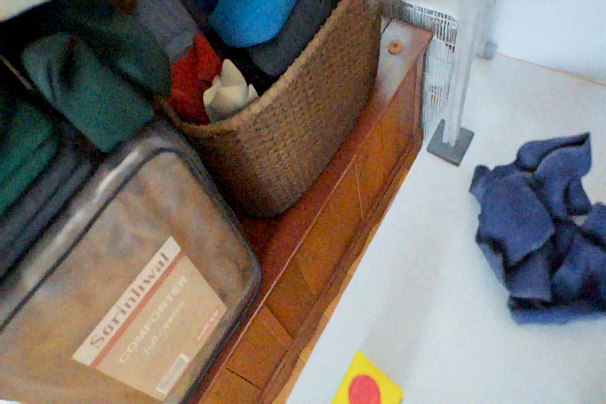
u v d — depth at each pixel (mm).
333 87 812
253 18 611
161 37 704
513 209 478
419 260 540
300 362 1268
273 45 674
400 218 578
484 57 673
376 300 531
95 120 398
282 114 717
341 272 1268
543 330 458
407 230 566
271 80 729
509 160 571
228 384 937
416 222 568
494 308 484
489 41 667
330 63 768
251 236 956
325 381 501
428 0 1102
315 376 508
